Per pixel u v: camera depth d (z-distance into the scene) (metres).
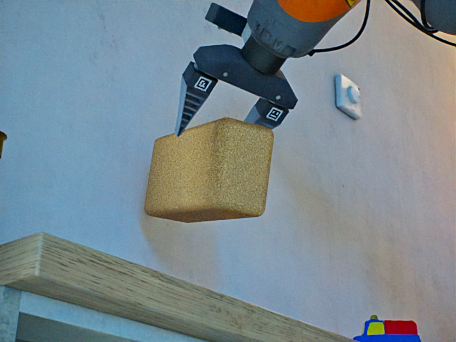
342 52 1.987
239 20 1.161
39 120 1.193
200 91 1.150
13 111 1.160
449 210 2.243
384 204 1.961
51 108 1.216
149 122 1.377
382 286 1.853
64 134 1.223
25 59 1.202
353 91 1.915
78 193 1.215
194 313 0.791
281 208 1.618
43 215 1.155
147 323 0.794
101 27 1.344
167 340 0.811
